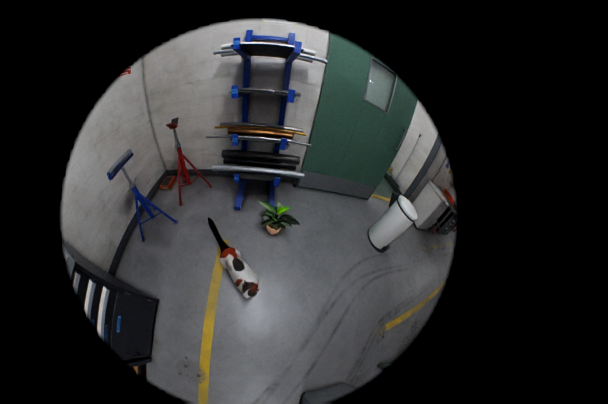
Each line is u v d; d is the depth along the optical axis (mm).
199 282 955
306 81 793
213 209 1404
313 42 436
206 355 607
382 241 1108
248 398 381
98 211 658
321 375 498
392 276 985
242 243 1195
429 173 1038
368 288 941
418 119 898
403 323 609
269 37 442
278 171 1192
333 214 1469
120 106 549
